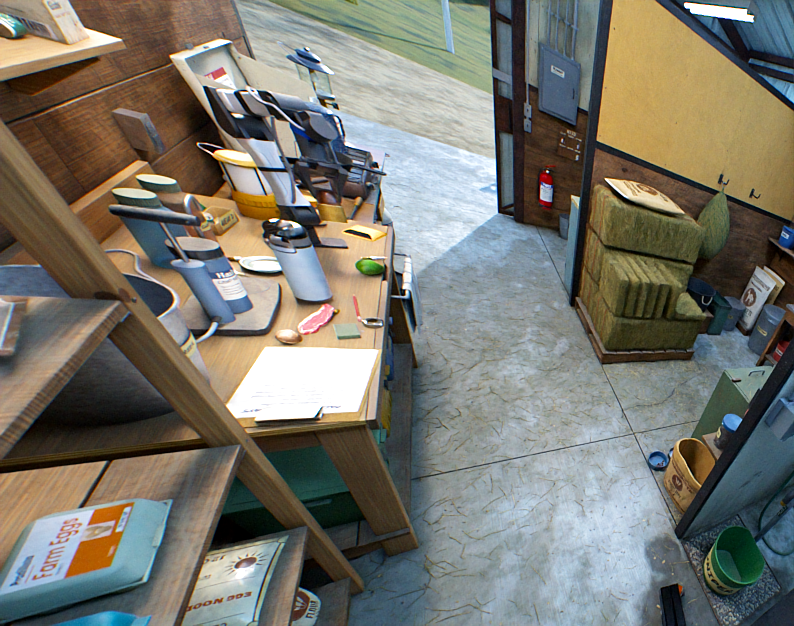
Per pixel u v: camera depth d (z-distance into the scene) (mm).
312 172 1021
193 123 1358
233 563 750
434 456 1638
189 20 1411
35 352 390
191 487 597
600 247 2515
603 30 1984
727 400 1930
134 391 642
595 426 2189
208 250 806
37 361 385
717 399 2007
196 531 561
